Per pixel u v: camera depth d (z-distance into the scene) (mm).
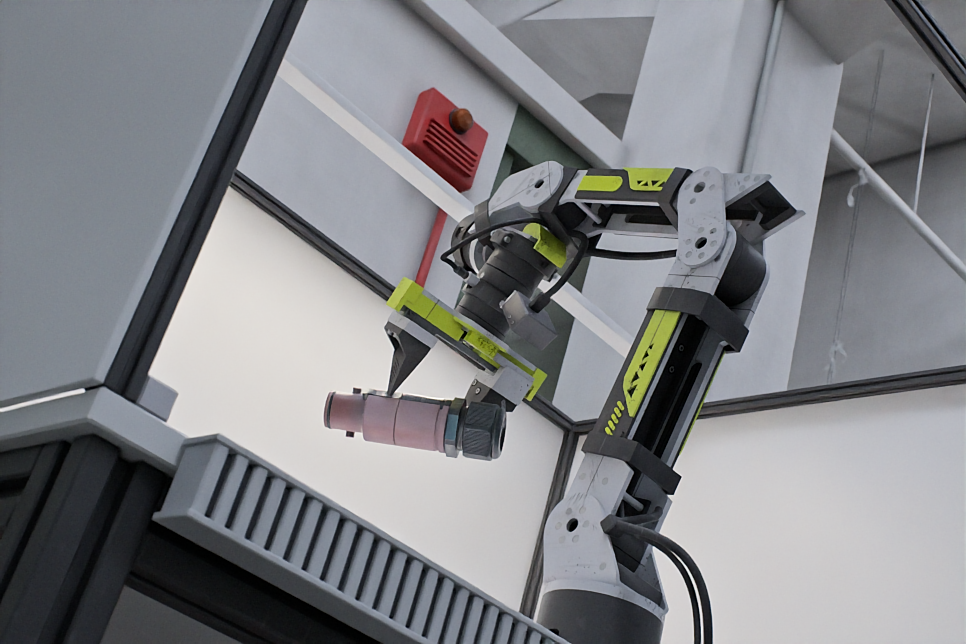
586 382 3043
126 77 861
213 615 725
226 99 740
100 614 648
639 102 3479
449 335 1340
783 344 3245
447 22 3044
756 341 3172
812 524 1995
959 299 5867
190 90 772
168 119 771
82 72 930
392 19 2984
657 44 3562
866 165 5055
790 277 3320
